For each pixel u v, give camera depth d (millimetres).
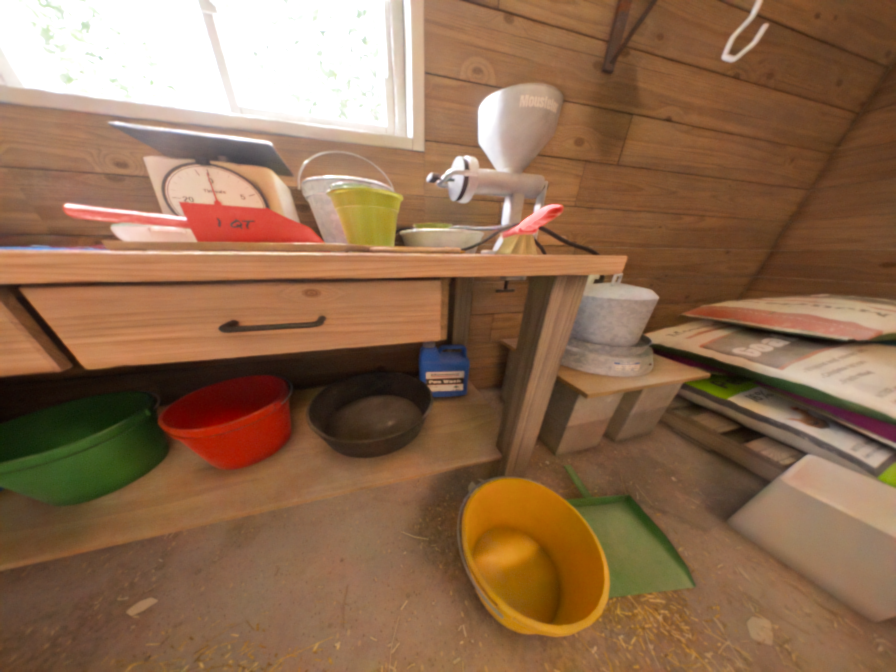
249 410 755
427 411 691
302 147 655
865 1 846
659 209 1030
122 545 585
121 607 483
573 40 693
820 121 1028
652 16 714
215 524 632
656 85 803
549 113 450
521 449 618
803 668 418
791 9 799
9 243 601
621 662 423
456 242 504
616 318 745
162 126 575
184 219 312
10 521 491
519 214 577
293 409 851
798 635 455
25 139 534
